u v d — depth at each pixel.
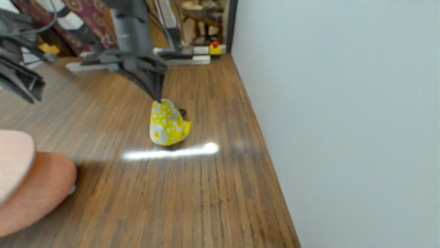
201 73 0.548
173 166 0.296
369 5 0.102
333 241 0.150
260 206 0.250
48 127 0.348
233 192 0.266
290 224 0.231
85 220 0.221
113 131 0.349
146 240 0.210
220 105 0.428
